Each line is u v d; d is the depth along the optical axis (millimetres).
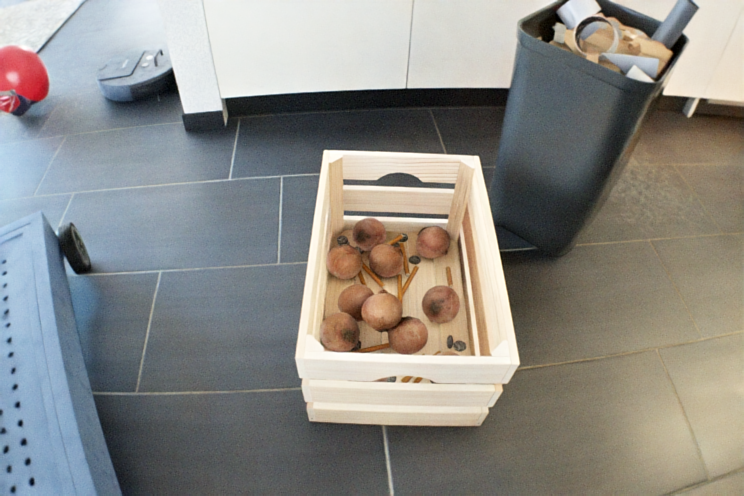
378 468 768
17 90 1424
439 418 791
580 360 903
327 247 967
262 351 917
